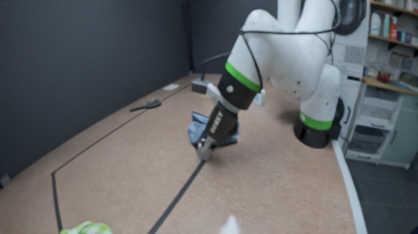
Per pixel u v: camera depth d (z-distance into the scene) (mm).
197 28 1440
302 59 244
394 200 563
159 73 1224
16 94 313
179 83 1335
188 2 1376
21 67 324
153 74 1162
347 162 1170
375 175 874
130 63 945
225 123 330
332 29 189
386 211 549
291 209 261
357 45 817
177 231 256
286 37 239
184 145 522
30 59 361
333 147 388
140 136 597
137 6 902
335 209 221
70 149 515
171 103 906
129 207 302
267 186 330
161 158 467
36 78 403
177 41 1377
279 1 461
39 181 315
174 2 1243
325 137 391
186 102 894
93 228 199
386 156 863
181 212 296
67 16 495
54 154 473
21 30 291
